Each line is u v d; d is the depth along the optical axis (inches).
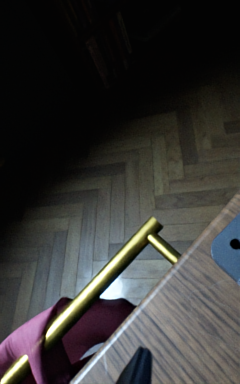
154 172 48.26
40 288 44.02
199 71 57.84
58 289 42.86
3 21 41.96
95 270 42.40
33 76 50.05
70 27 45.76
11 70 46.78
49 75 52.12
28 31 45.00
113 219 46.10
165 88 58.72
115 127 57.72
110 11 49.42
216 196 41.95
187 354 5.31
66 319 8.99
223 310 5.49
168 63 62.79
